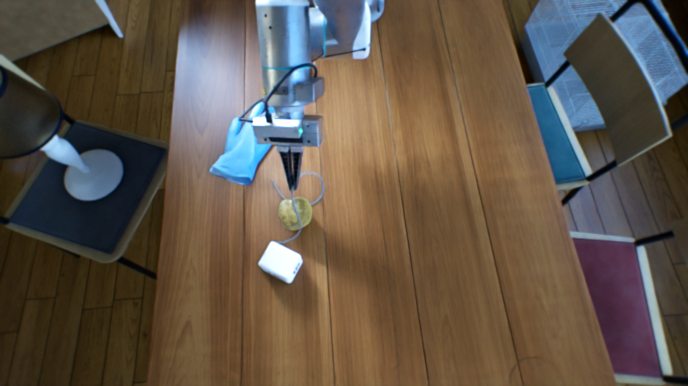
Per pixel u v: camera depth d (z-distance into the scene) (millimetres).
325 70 1105
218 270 901
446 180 984
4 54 1862
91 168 1244
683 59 991
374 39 1146
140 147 1327
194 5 1190
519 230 938
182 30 1155
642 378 1091
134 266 1309
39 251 1673
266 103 726
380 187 977
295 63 746
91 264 1653
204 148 1015
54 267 1649
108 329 1560
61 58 2036
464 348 843
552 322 863
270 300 878
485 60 1119
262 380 819
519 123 1044
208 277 896
